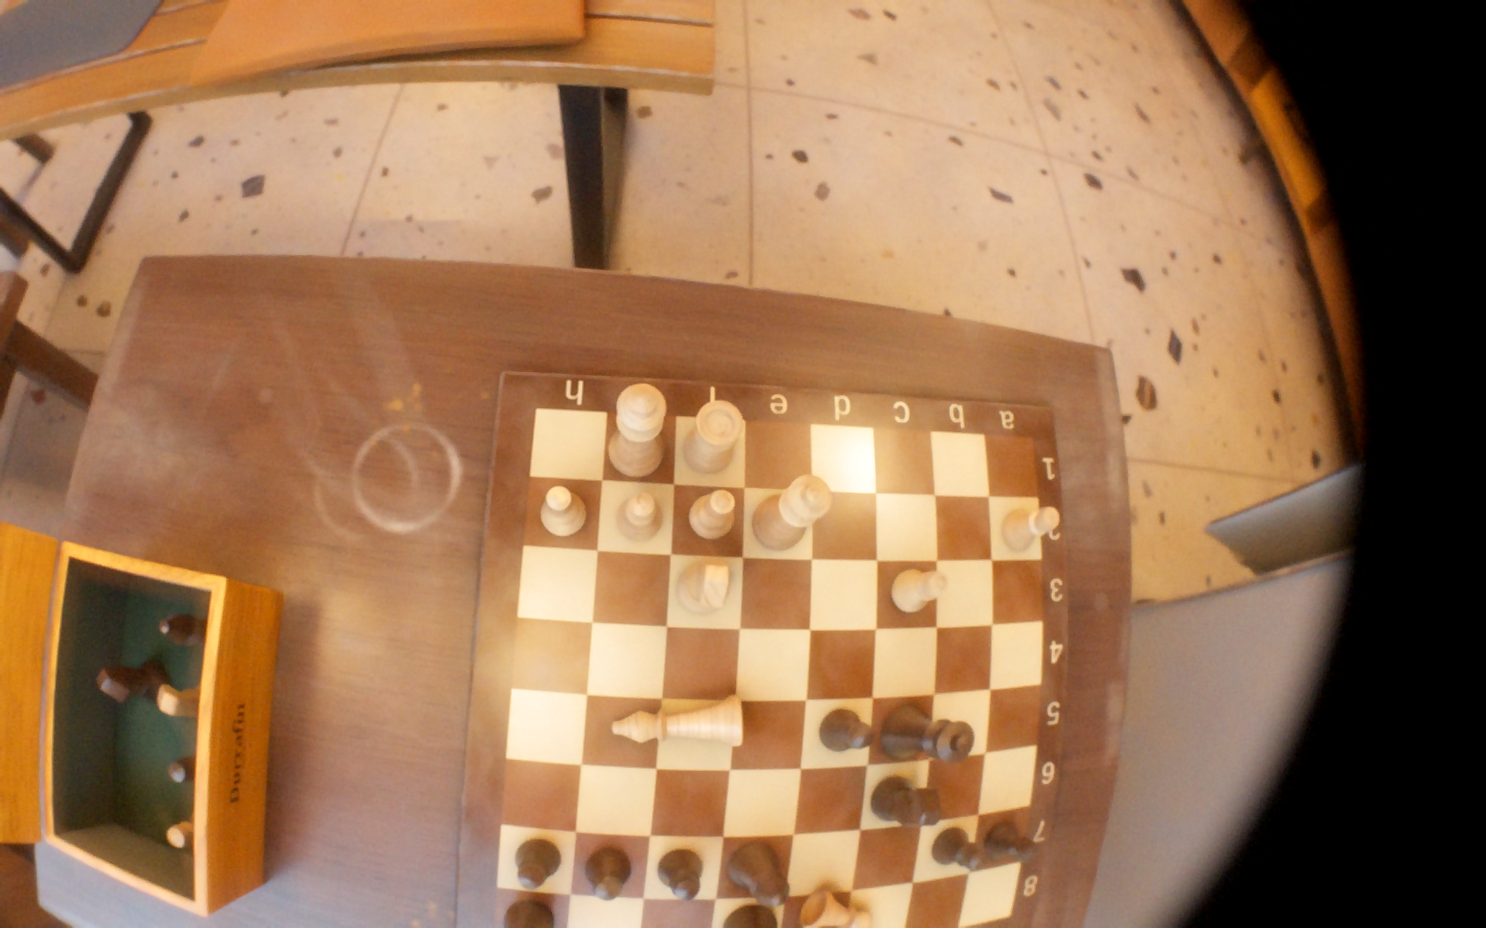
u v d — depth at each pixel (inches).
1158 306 36.87
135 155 44.74
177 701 12.78
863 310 17.53
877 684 13.98
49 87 24.64
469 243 39.75
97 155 45.36
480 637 14.79
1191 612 19.64
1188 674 18.19
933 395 16.70
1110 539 15.14
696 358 17.29
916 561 14.80
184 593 15.69
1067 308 37.01
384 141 42.78
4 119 24.40
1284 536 17.96
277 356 17.87
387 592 15.80
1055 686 13.51
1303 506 15.81
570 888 12.89
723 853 12.99
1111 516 15.34
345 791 14.30
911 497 15.28
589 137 26.23
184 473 16.95
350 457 16.88
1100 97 43.41
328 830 13.98
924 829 12.75
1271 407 33.90
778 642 14.44
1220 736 14.62
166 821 13.74
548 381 16.57
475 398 17.21
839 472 15.56
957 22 45.85
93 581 14.28
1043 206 39.54
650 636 14.64
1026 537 14.21
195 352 18.09
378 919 13.21
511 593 15.07
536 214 40.18
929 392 16.73
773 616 14.63
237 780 12.93
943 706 13.68
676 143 41.53
